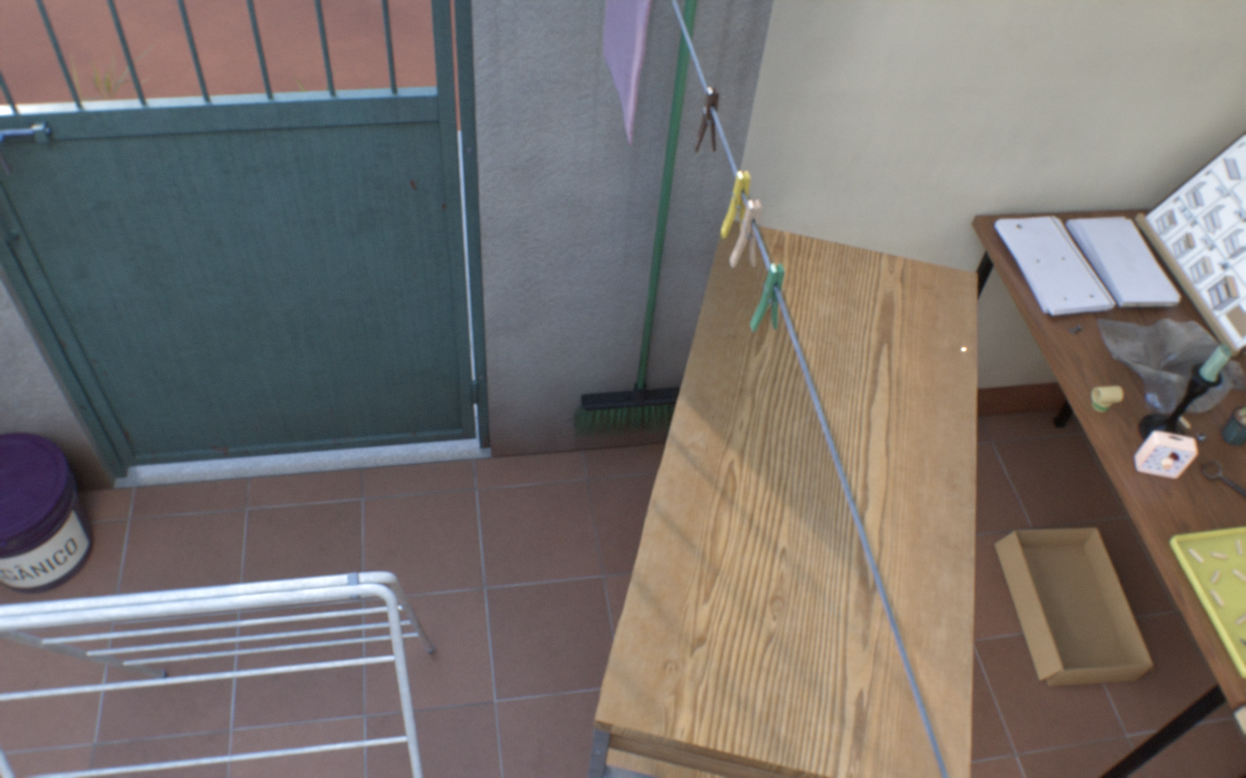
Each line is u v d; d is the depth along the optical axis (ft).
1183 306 7.234
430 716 7.569
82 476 8.391
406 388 8.456
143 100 6.002
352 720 7.496
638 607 4.693
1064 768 7.684
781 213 7.407
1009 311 8.725
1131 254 7.403
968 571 4.954
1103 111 7.126
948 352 5.890
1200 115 7.298
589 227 7.213
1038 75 6.787
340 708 7.548
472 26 5.916
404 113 6.359
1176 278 7.363
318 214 6.910
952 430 5.517
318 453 8.998
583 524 8.756
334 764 7.277
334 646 7.859
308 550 8.374
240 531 8.433
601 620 8.195
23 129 5.918
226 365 7.890
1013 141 7.216
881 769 4.290
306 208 6.853
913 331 5.975
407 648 7.900
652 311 7.707
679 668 4.517
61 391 7.591
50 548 7.585
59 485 7.451
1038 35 6.531
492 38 5.935
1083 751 7.782
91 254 6.832
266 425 8.524
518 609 8.196
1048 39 6.568
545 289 7.618
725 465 5.248
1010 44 6.554
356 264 7.317
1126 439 6.381
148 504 8.519
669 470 5.200
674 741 4.323
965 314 6.104
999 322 8.821
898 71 6.587
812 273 6.221
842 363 5.766
